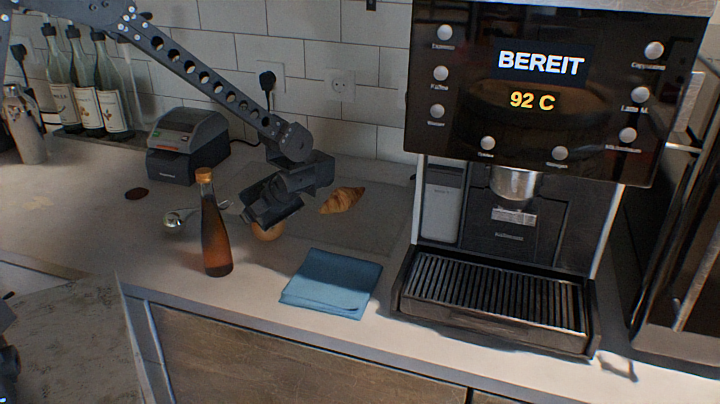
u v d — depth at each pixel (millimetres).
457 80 619
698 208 616
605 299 881
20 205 1125
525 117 613
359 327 813
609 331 813
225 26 1309
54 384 658
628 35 536
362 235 1041
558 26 552
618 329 817
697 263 650
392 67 1221
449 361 754
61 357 698
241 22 1289
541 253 836
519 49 576
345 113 1322
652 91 555
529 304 790
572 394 705
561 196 776
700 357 716
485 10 570
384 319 830
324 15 1211
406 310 807
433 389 787
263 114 790
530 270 911
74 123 1445
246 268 941
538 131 618
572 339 732
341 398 873
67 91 1399
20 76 1634
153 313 928
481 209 832
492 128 634
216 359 935
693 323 694
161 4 1338
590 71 564
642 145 587
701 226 625
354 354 798
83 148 1394
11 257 982
